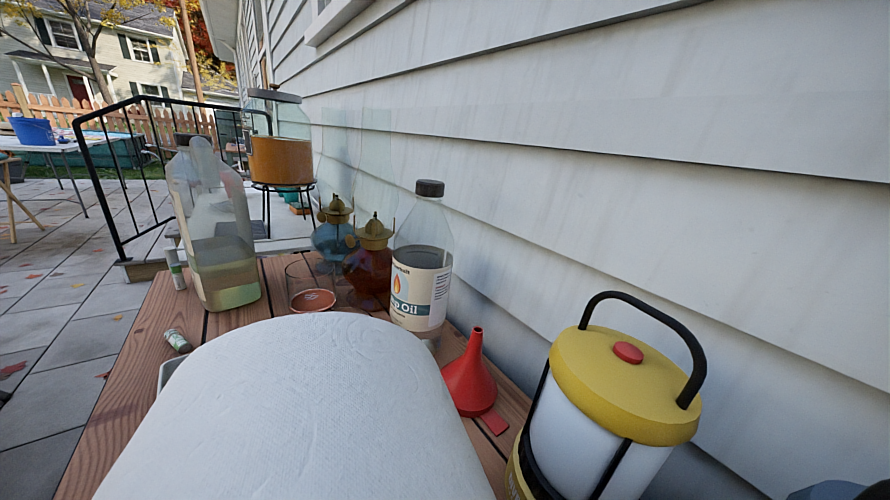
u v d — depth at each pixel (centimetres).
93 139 325.6
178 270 47.5
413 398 14.9
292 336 15.7
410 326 36.9
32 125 246.1
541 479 20.9
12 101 510.8
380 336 18.2
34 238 236.1
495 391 34.5
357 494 9.4
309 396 12.4
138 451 10.9
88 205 324.8
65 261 209.2
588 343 19.6
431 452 12.5
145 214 318.7
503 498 25.2
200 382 13.3
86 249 229.6
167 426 11.5
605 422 16.0
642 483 17.5
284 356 14.3
